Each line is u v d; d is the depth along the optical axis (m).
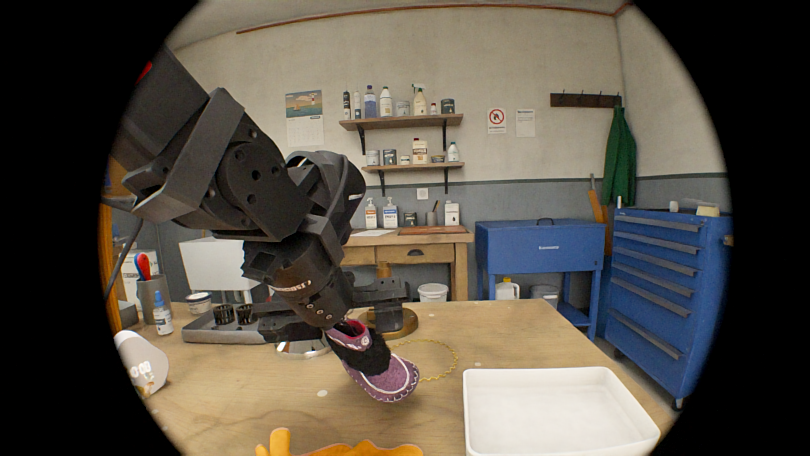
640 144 1.853
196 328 0.558
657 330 1.235
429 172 2.109
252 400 0.358
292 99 2.064
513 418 0.314
